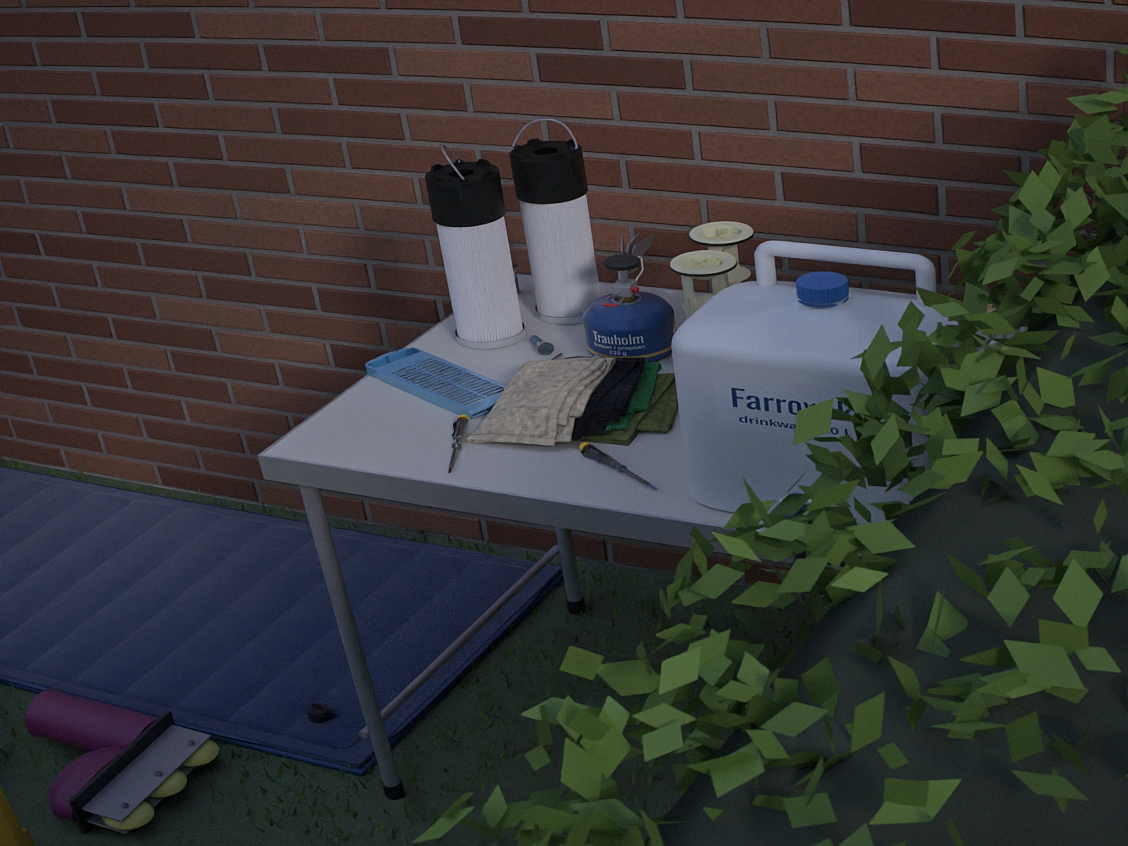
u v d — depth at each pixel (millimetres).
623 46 2570
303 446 2307
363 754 2720
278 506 3456
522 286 2689
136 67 2971
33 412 3600
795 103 2513
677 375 2006
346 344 3138
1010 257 1471
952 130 2435
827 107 2495
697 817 998
